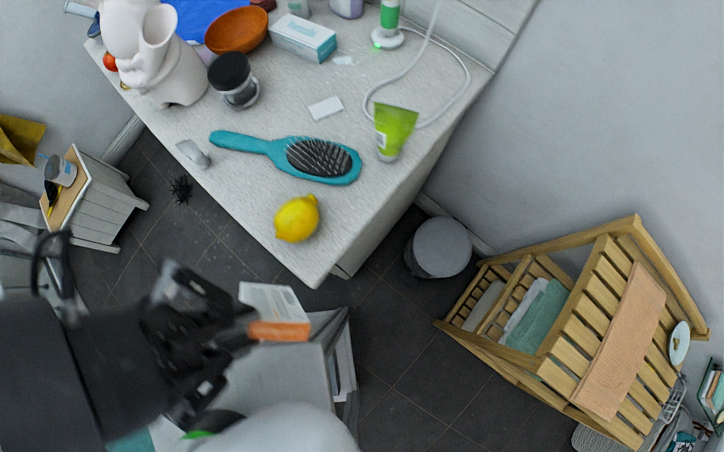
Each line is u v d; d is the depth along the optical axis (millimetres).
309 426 192
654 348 404
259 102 436
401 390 1133
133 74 318
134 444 1009
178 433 356
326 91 439
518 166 630
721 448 285
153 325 138
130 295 1186
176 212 1270
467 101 440
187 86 394
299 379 384
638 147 337
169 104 434
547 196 631
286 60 453
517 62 406
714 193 243
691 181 277
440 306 1204
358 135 424
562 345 413
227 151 419
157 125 430
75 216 860
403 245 1252
